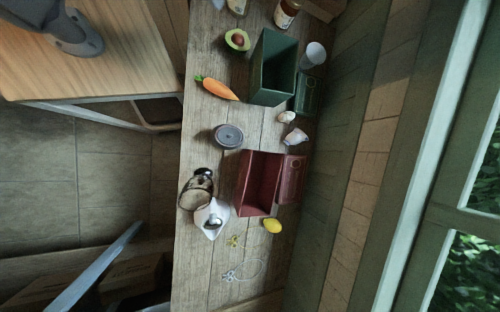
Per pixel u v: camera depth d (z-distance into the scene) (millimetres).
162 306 535
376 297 292
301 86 429
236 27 379
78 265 812
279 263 575
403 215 265
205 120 377
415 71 265
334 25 491
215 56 358
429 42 251
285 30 412
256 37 386
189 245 423
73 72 310
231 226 463
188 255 427
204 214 351
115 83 338
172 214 1172
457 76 244
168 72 371
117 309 841
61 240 944
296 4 328
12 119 776
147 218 1109
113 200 1008
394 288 312
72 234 959
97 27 311
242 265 510
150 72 358
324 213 458
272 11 389
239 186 379
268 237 529
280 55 366
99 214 993
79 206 946
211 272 467
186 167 380
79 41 288
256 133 437
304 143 512
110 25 317
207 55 352
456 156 263
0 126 766
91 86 324
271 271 567
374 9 364
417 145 253
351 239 366
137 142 1000
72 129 869
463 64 244
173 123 934
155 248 950
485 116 239
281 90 392
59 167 878
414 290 299
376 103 339
